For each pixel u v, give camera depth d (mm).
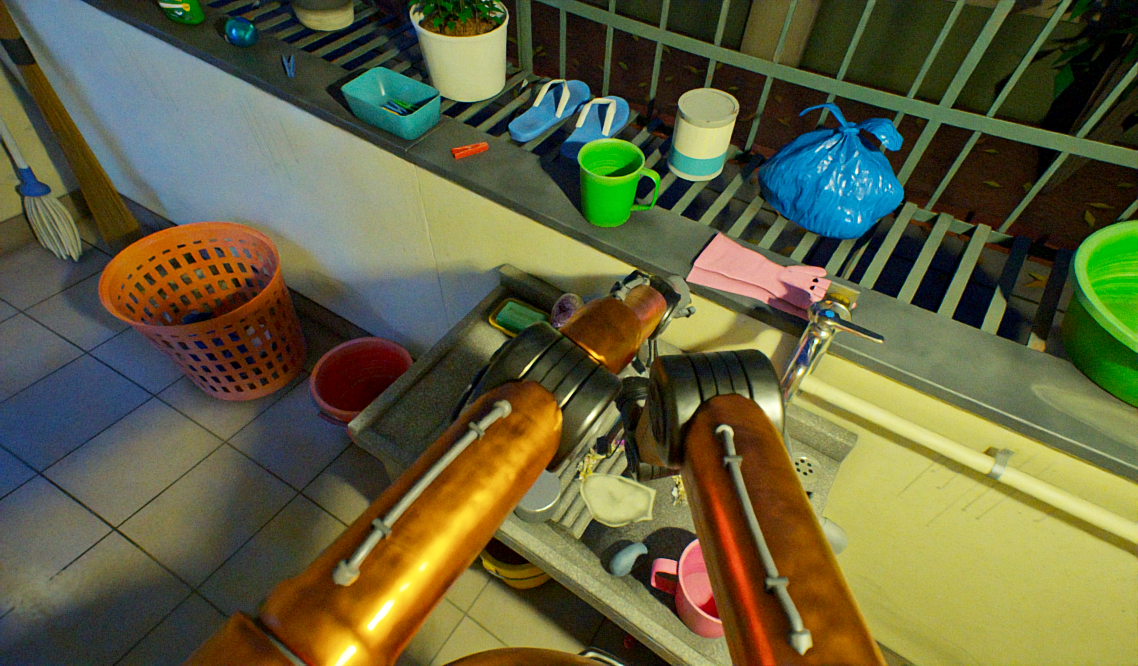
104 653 1561
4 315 2186
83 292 2259
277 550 1702
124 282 1801
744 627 361
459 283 1507
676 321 1151
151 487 1812
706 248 1077
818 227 1099
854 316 1000
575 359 467
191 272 1963
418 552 361
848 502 1225
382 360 1890
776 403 466
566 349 471
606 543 1009
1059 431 878
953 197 2670
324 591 339
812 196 1075
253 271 2212
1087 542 984
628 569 956
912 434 964
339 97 1360
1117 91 950
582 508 1047
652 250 1090
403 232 1496
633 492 1066
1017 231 2451
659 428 498
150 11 1530
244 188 1820
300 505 1779
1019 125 1027
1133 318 1008
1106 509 897
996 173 2771
